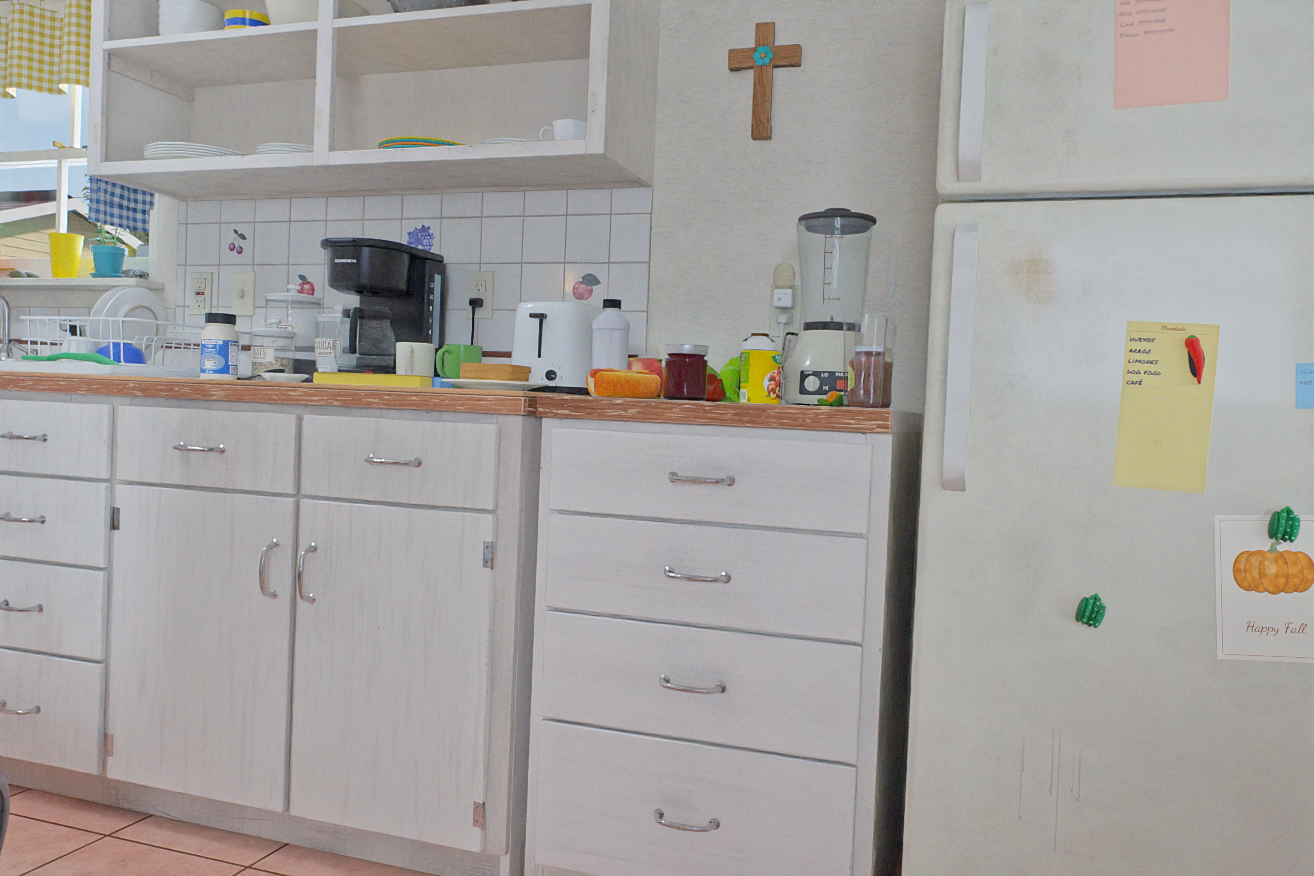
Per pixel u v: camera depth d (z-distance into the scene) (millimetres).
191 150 2415
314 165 2247
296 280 2622
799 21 2204
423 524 1816
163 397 1991
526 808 1870
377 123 2541
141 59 2502
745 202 2247
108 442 2055
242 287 2669
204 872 1879
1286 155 1224
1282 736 1232
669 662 1676
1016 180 1322
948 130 1348
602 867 1718
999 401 1332
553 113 2388
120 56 2486
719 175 2265
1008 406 1328
